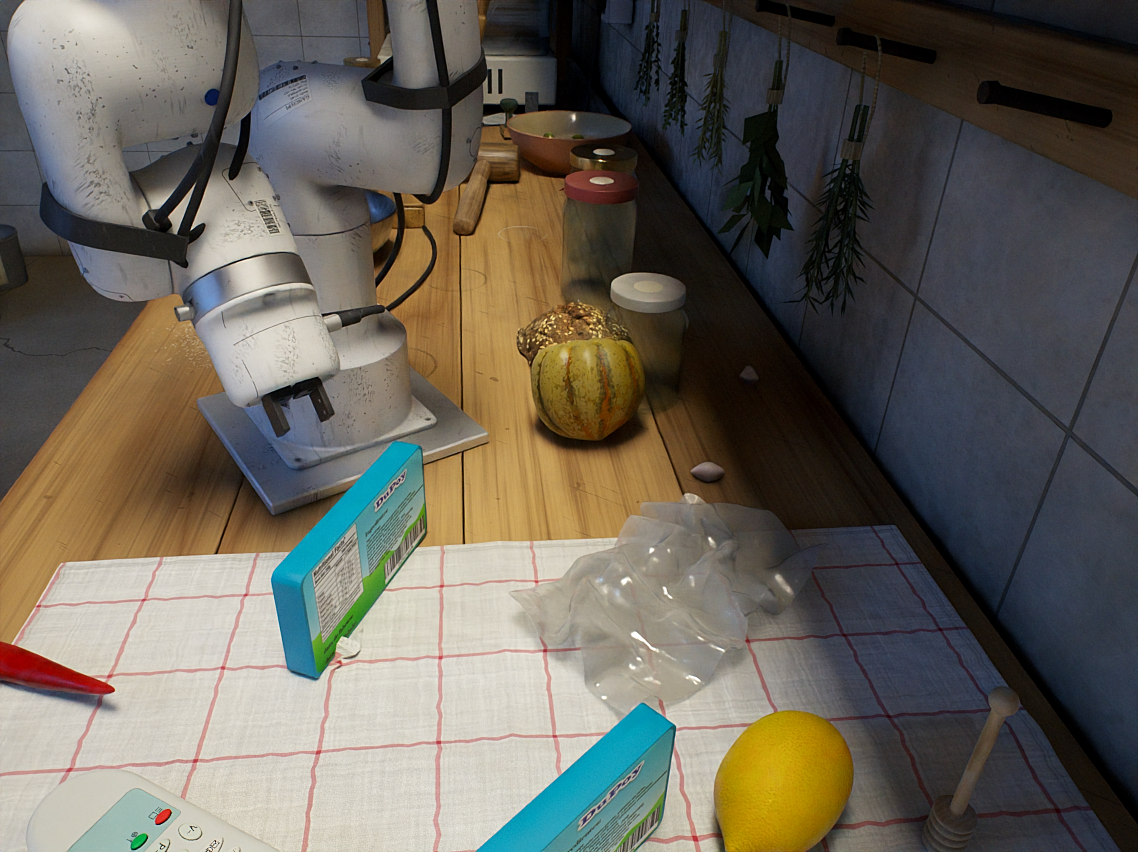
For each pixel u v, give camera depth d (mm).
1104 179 445
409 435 725
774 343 922
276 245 533
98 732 476
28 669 491
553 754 468
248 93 501
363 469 681
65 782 422
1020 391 553
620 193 910
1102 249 478
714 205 1218
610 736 390
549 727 487
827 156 836
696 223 1251
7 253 3035
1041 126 493
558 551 618
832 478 710
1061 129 476
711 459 728
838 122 809
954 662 539
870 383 760
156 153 3213
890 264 718
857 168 636
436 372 844
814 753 409
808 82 877
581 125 1538
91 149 459
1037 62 495
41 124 453
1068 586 513
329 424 684
